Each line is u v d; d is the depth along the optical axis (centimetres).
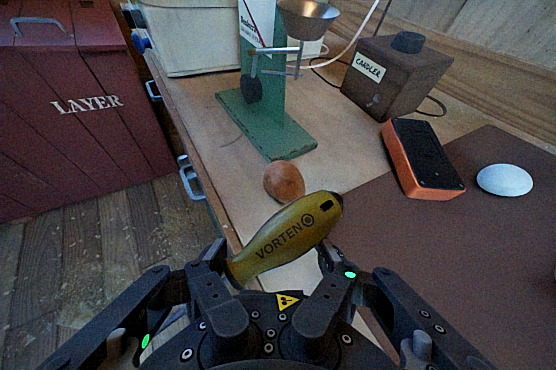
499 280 20.7
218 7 33.3
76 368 6.1
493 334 17.8
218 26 34.9
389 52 31.5
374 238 22.0
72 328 82.1
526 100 37.3
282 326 7.5
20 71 66.7
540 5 34.3
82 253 98.4
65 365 6.1
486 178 26.4
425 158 26.2
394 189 26.6
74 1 87.8
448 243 22.6
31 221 105.5
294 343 6.5
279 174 21.0
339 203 15.0
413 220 23.9
